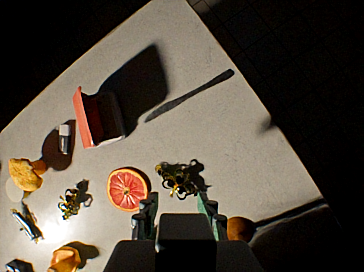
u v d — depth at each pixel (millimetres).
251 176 360
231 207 365
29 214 436
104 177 404
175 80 382
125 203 392
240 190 363
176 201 381
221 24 1154
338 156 1051
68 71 418
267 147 356
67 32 1314
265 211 356
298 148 1087
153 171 388
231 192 366
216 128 370
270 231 354
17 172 373
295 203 348
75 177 415
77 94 336
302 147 1084
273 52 1109
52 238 426
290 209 349
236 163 364
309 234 343
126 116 397
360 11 1020
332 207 1053
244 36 1134
